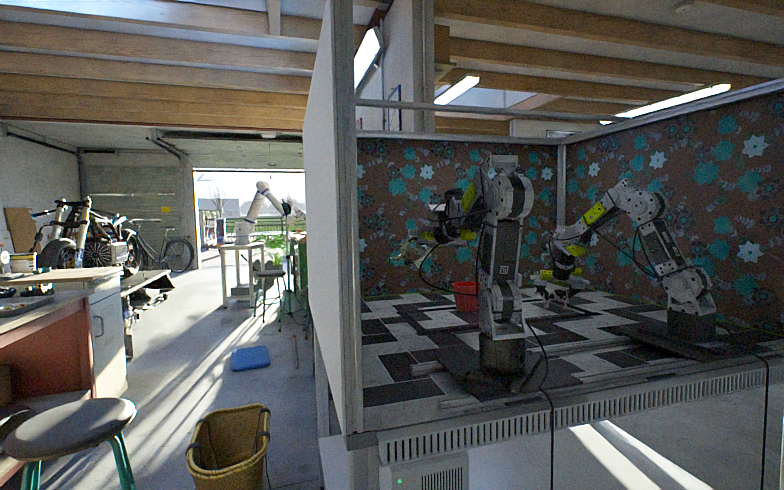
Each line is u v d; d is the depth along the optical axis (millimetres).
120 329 2400
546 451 1504
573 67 3459
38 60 3280
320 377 1616
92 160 7781
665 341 998
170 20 2502
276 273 4276
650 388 804
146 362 3117
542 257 1439
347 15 604
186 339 3678
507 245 814
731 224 1216
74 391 1947
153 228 8132
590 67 3514
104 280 2151
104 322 2190
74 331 1958
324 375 1610
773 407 2255
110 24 2804
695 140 1312
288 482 1696
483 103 5207
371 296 1704
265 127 5558
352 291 641
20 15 2659
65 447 1065
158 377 2824
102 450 1952
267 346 3445
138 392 2589
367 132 1627
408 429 668
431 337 1144
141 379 2794
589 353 996
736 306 1211
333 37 600
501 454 1490
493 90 5240
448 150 1765
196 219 8427
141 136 6757
